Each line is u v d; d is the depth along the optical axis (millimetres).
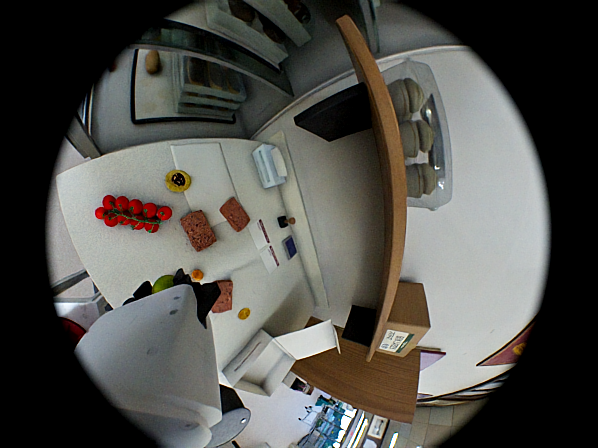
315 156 387
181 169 224
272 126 410
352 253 481
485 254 168
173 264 217
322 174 406
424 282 339
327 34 125
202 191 274
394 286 186
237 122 419
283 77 264
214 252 305
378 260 425
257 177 422
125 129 116
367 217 385
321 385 465
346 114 176
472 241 194
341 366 542
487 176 115
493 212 128
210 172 286
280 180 426
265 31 95
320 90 258
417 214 285
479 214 161
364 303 563
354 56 70
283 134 391
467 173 154
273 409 1327
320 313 868
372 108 121
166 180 192
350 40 55
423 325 209
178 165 216
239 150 354
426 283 335
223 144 307
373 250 422
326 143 346
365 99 128
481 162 116
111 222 99
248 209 397
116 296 102
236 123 416
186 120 254
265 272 453
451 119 124
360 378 440
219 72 192
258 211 431
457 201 197
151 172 168
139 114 130
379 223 369
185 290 70
